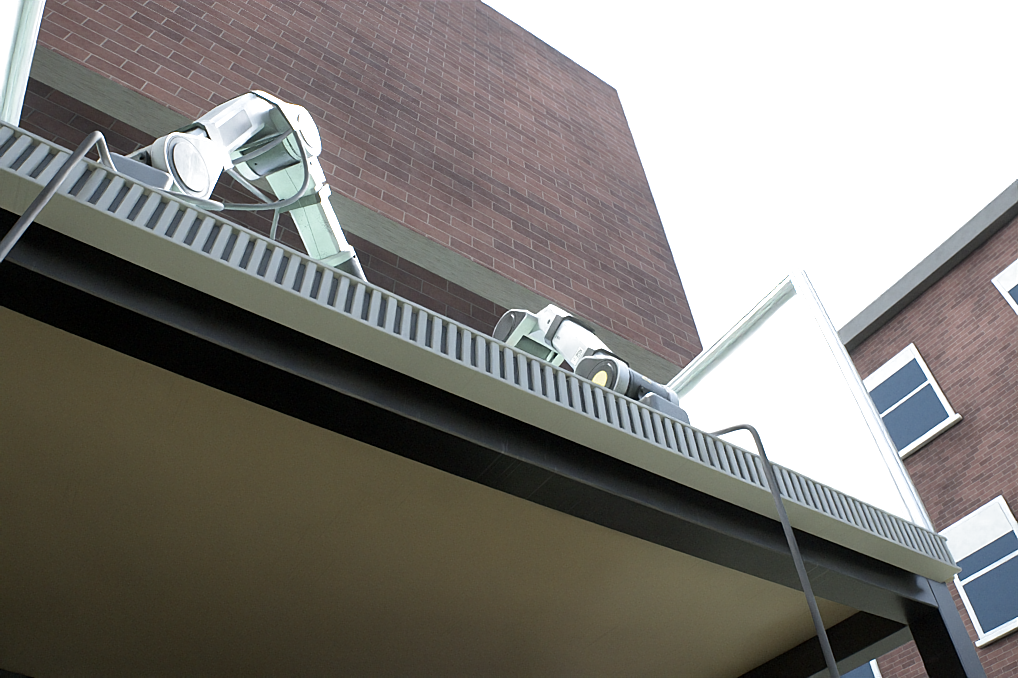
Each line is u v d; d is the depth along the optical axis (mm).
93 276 447
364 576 759
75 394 563
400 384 540
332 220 927
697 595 810
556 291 3276
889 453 950
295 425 594
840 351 1096
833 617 868
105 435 598
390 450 549
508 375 551
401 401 529
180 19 2954
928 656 760
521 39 5501
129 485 645
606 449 598
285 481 645
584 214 4008
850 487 1007
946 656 743
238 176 734
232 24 3172
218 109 756
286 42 3348
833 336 1123
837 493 724
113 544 712
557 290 3287
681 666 944
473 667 922
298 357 502
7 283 431
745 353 1313
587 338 905
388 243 2775
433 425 532
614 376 773
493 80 4565
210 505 668
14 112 996
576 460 595
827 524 690
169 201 472
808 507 669
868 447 1007
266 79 3034
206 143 636
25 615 820
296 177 886
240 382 496
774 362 1239
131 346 470
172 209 468
